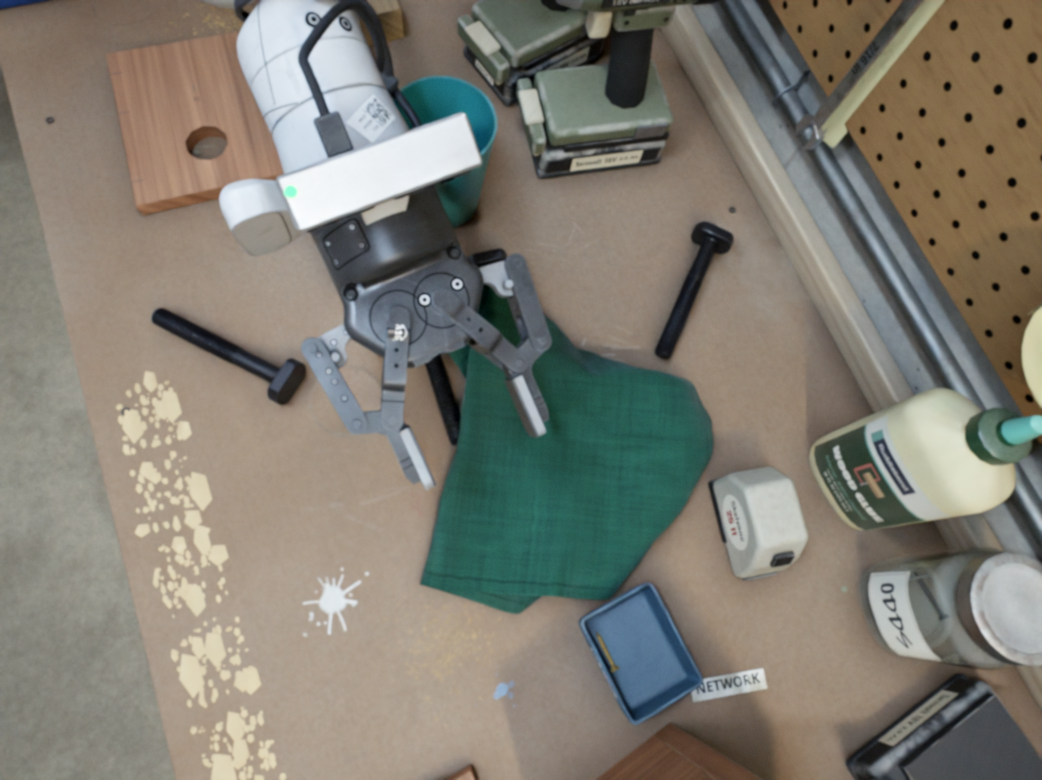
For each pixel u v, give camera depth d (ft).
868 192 1.881
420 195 1.217
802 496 1.969
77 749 4.100
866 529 1.898
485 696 1.724
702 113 2.349
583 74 2.079
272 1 1.146
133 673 4.249
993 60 1.354
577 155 2.120
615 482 1.872
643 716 1.664
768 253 2.205
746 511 1.723
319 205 0.982
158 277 1.972
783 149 2.152
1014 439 1.369
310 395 1.913
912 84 1.542
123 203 2.031
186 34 2.234
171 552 1.751
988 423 1.409
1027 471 1.705
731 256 2.187
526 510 1.848
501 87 2.217
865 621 1.878
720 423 2.011
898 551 1.948
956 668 1.864
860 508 1.832
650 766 1.559
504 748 1.692
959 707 1.722
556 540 1.800
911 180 1.635
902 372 1.996
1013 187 1.404
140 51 2.136
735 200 2.254
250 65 1.189
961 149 1.484
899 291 1.827
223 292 1.978
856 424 1.785
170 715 1.641
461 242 2.105
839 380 2.093
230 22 2.266
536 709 1.727
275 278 2.008
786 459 1.998
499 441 1.884
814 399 2.065
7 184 5.150
